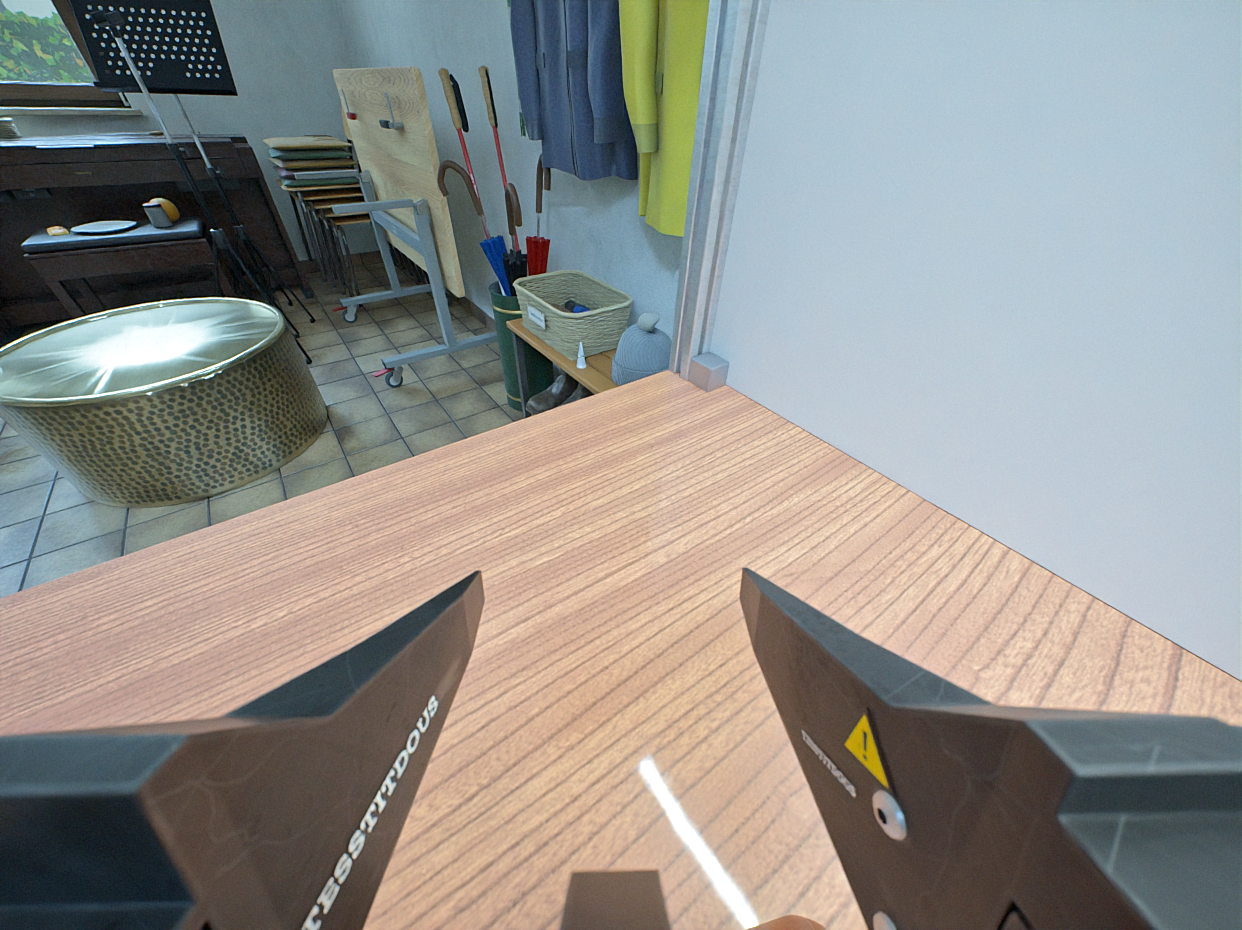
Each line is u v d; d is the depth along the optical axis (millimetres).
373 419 1801
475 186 1544
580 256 1524
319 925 65
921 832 63
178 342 1432
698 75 809
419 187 1691
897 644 330
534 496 439
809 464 489
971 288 357
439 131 2067
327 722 65
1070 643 334
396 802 83
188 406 1277
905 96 347
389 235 2347
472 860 231
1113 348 306
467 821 243
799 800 255
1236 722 294
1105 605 361
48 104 2237
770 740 278
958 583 373
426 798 251
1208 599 313
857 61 363
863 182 391
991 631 340
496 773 261
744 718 288
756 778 262
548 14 1051
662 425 539
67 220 2274
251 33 2433
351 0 2341
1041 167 302
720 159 457
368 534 396
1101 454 331
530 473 465
